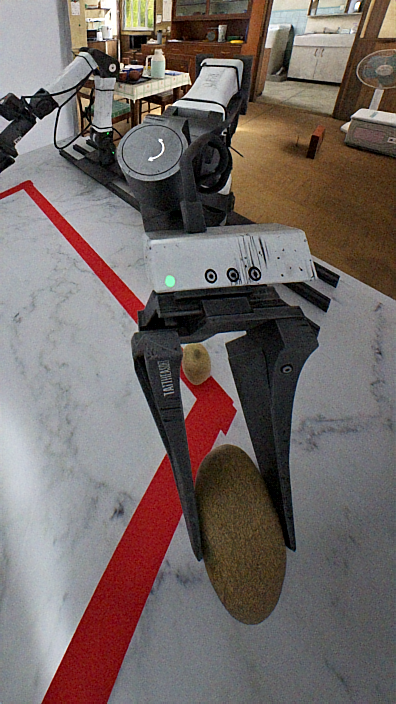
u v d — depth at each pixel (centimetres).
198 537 16.3
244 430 38.6
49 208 81.3
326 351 46.6
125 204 81.5
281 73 544.2
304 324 16.0
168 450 19.0
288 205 186.0
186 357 42.1
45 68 112.6
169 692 26.9
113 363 45.4
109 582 30.4
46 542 32.3
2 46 99.2
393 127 235.5
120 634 28.5
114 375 44.0
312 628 28.9
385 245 155.3
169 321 19.1
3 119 106.2
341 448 37.6
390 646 28.7
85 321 51.3
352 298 54.5
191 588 30.1
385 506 34.3
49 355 46.8
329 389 42.5
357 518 33.5
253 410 19.0
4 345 48.6
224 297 17.3
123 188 89.1
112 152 96.4
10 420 40.3
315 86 463.6
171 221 22.5
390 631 29.1
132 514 33.4
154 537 32.2
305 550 31.8
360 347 47.3
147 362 15.2
